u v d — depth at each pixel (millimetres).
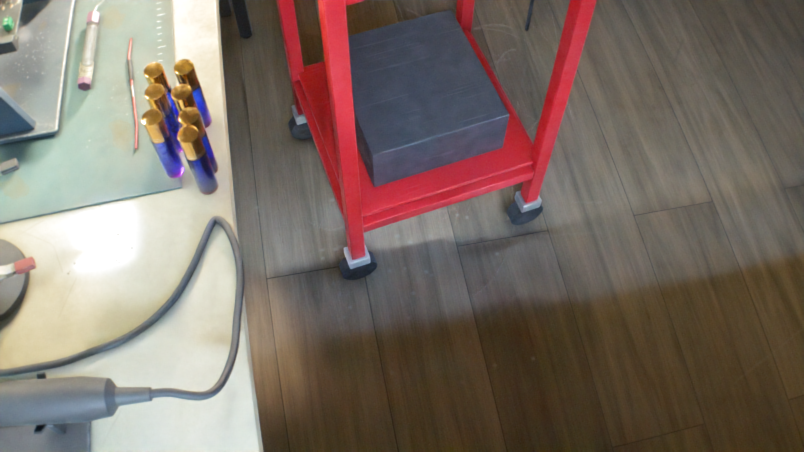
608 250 1511
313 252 1511
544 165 1347
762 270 1488
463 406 1365
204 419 613
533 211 1502
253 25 1796
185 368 633
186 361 636
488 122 1269
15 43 703
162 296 664
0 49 701
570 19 1027
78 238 692
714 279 1480
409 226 1538
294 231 1533
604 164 1607
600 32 1787
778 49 1776
